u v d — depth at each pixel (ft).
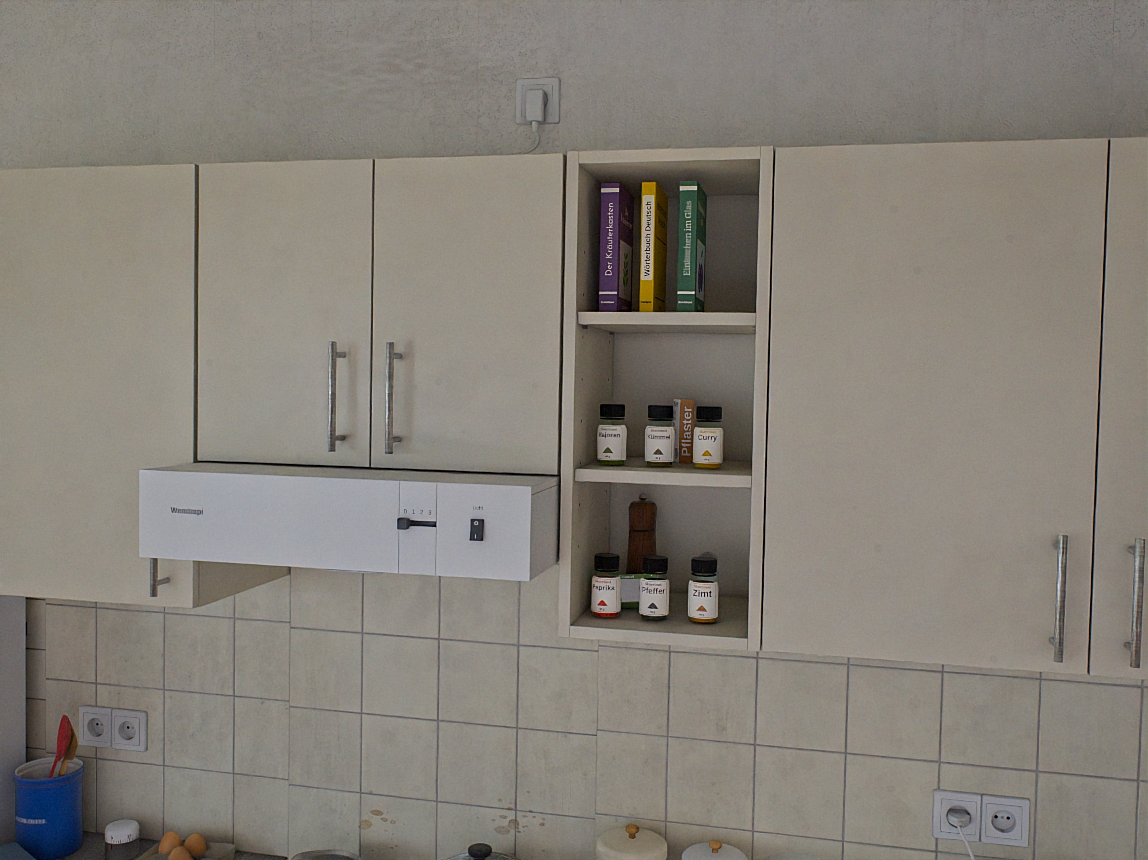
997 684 5.866
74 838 6.857
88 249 5.819
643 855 5.849
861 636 4.985
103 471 5.847
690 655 6.236
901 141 5.903
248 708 6.884
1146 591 4.708
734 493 6.072
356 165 5.458
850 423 4.962
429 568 4.923
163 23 6.876
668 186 5.777
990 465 4.833
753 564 5.084
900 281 4.891
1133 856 5.744
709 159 5.063
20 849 6.542
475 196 5.324
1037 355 4.773
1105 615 4.748
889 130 5.915
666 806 6.306
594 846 6.408
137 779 7.083
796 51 6.010
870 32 5.919
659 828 6.313
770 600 5.072
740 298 6.026
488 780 6.539
